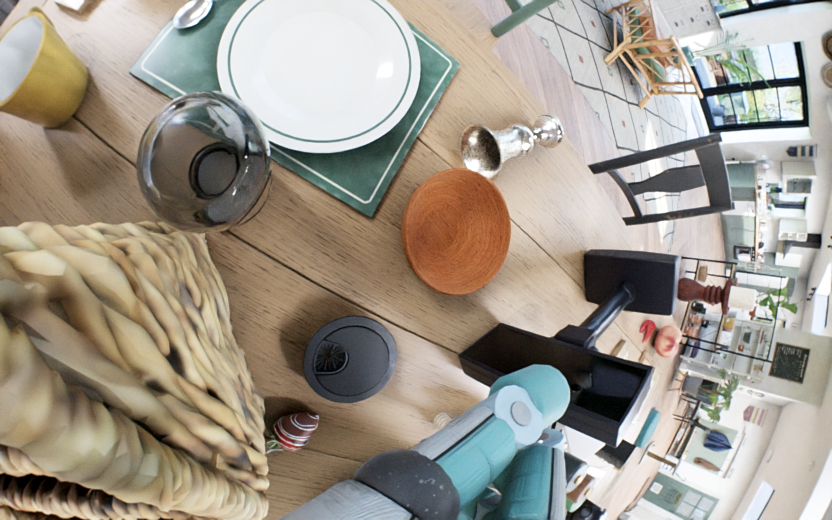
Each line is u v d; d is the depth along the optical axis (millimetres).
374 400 308
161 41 173
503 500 53
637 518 3754
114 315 61
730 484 3007
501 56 1293
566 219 432
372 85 270
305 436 241
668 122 2436
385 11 256
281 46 225
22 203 114
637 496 4200
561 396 75
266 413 253
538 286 412
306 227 265
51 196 136
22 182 112
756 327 2605
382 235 300
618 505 3447
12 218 107
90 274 53
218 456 100
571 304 456
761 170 3011
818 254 2709
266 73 223
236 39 197
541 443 75
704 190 3392
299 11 225
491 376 300
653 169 2183
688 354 3412
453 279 307
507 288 383
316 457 278
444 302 340
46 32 62
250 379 225
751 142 2940
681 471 4274
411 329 323
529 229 394
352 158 275
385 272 305
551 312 432
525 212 389
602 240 489
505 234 311
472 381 370
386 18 259
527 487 53
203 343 140
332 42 247
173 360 101
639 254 378
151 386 75
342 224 281
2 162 90
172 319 103
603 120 1729
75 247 51
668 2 2151
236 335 239
